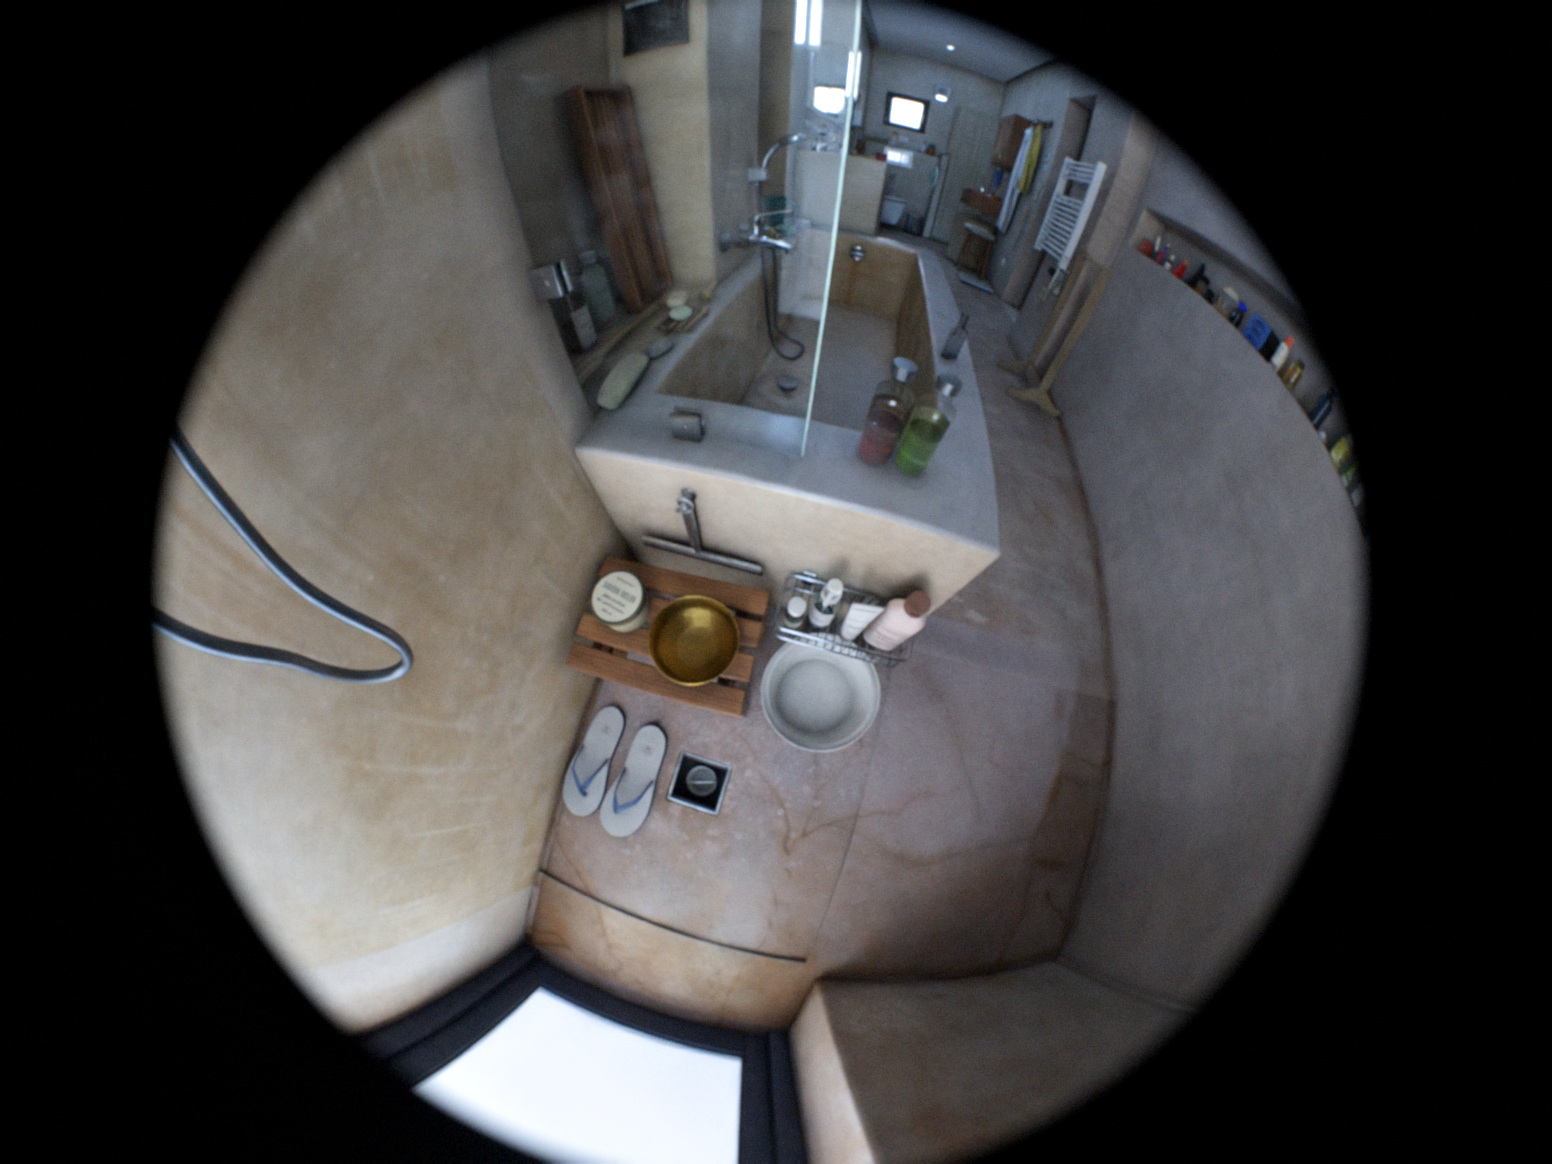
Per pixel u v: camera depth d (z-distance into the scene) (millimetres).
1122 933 306
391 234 87
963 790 708
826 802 716
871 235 1124
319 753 151
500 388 327
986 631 890
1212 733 354
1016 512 1057
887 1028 322
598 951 530
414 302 162
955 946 535
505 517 413
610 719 763
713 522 612
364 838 184
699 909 609
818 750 676
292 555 127
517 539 449
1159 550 678
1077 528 1049
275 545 106
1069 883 564
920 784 719
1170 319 454
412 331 178
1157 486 689
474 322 244
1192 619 514
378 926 143
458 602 361
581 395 482
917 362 817
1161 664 604
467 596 375
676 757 750
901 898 608
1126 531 844
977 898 589
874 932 574
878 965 532
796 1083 251
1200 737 390
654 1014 444
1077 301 946
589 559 661
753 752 760
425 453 258
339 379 126
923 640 862
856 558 586
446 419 269
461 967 271
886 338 1335
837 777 739
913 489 488
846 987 482
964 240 1967
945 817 684
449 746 361
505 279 249
